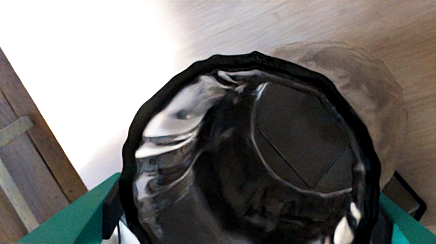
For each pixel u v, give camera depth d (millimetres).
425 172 492
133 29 562
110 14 567
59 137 672
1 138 1820
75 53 607
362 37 467
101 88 612
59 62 623
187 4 525
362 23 462
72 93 633
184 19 533
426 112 470
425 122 474
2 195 2136
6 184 1819
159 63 566
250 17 503
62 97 643
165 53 558
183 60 552
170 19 539
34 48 630
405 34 451
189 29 535
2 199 2146
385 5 449
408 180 502
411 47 454
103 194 196
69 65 618
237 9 505
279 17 491
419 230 180
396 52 460
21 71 654
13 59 651
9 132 1839
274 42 503
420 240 172
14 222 2173
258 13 498
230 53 526
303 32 487
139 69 579
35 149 1948
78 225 169
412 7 441
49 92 648
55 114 659
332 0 465
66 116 652
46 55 627
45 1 596
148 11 546
